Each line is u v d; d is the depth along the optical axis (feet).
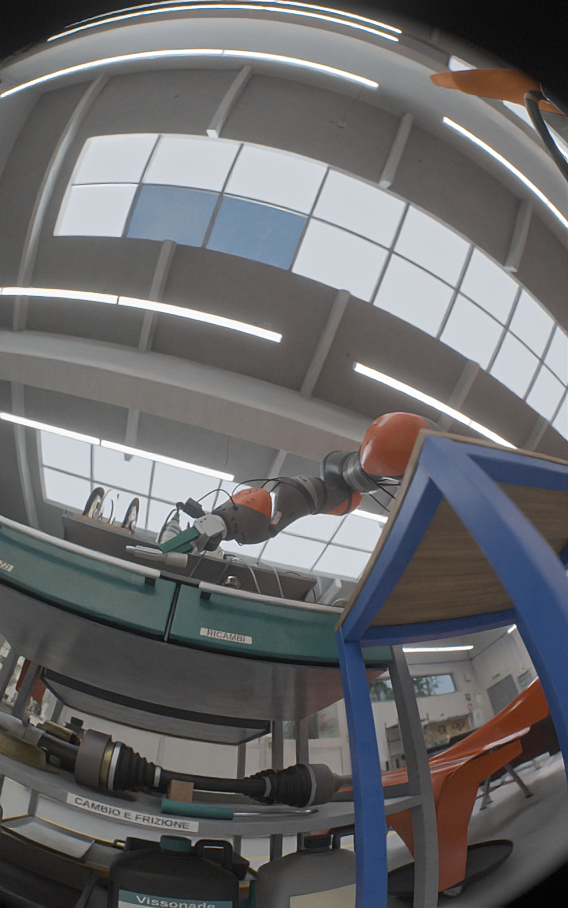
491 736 1.749
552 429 12.241
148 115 5.197
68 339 10.450
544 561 0.396
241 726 2.515
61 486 16.200
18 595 1.305
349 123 5.444
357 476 2.782
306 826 0.694
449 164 5.758
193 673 1.632
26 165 5.557
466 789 1.034
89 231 8.740
